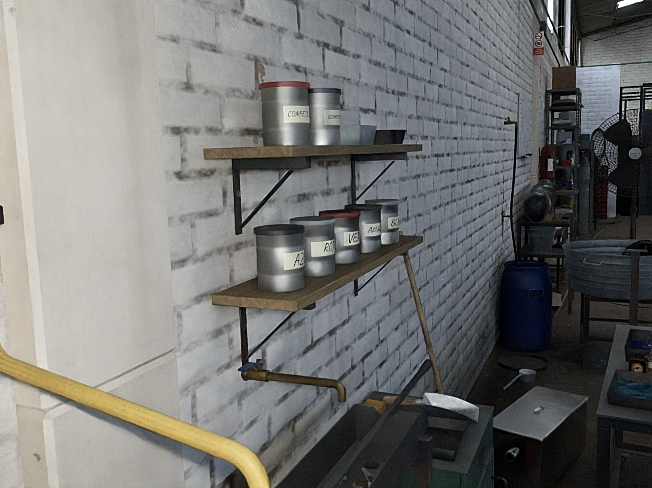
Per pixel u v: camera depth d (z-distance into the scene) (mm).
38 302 855
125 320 1010
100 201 952
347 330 2051
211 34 1298
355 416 1688
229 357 1405
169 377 1118
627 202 13281
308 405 1799
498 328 5206
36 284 852
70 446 911
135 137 1020
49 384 753
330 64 1863
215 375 1356
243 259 1440
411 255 2740
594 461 3157
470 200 3916
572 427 3052
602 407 2101
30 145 833
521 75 6128
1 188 845
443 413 1983
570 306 5882
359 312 2166
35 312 855
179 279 1223
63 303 892
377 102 2265
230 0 1360
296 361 1718
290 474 1337
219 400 1365
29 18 826
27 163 831
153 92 1057
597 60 19994
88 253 933
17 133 823
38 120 844
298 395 1727
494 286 4903
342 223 1606
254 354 1505
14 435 890
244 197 1437
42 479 891
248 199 1453
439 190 3179
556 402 3136
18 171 828
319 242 1457
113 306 984
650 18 19267
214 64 1313
